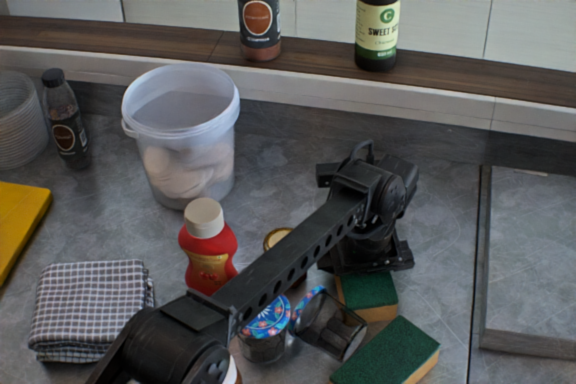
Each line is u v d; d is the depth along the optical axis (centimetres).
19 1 245.7
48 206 125.5
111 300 102.3
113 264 105.6
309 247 75.6
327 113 130.9
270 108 133.2
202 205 99.2
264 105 133.1
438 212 122.1
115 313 100.6
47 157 135.6
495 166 123.3
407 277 112.0
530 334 97.0
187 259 116.0
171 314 61.0
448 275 112.0
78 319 99.1
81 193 127.9
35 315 100.1
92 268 105.4
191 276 106.7
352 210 83.4
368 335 104.2
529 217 113.5
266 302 70.7
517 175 120.8
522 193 117.6
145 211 124.2
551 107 117.2
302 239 76.7
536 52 213.5
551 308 100.0
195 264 104.4
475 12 209.6
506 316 99.5
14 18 144.7
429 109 123.0
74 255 117.0
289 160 132.9
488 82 122.4
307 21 226.0
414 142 130.8
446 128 126.9
